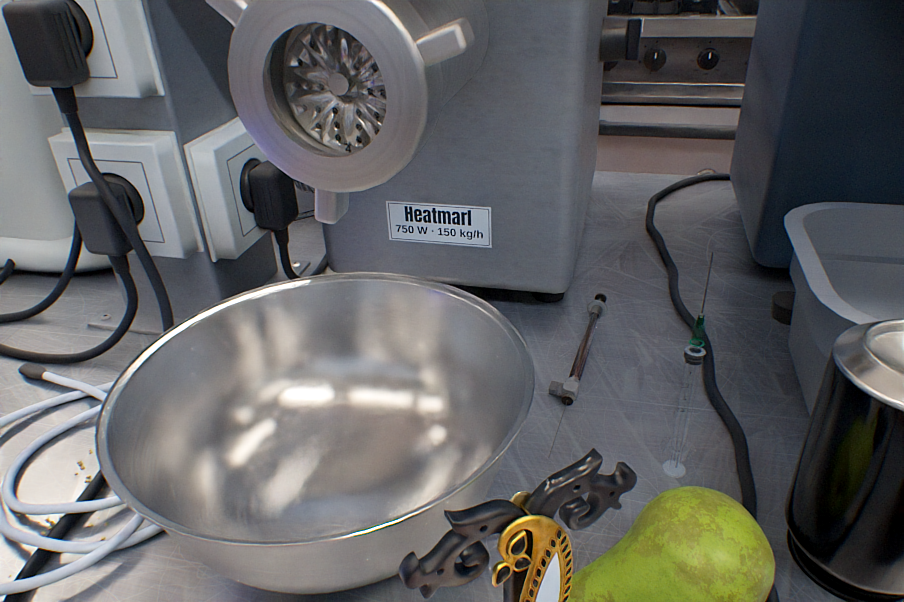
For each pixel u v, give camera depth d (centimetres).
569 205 46.4
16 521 35.3
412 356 40.4
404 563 17.3
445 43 27.0
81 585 31.7
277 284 39.5
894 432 24.5
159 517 24.6
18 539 32.9
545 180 45.7
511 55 42.1
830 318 33.5
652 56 181.0
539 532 18.3
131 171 43.3
